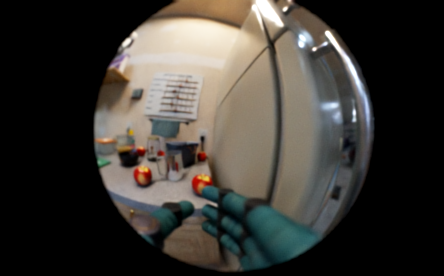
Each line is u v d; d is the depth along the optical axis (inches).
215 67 32.60
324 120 2.71
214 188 4.76
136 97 19.80
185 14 23.44
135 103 20.43
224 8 23.89
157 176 10.52
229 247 2.16
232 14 28.75
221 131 17.94
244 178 7.38
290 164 3.47
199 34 29.09
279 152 4.85
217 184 18.66
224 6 22.34
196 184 8.88
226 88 17.55
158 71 23.59
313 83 2.62
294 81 3.42
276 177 4.61
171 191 8.35
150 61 21.41
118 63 10.11
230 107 13.39
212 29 31.59
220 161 16.87
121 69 12.48
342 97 81.75
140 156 15.51
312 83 2.64
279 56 4.16
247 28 9.01
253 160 6.45
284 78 4.03
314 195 2.61
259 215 2.01
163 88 24.65
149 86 22.60
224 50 34.21
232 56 16.08
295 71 3.27
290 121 3.75
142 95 21.59
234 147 10.41
